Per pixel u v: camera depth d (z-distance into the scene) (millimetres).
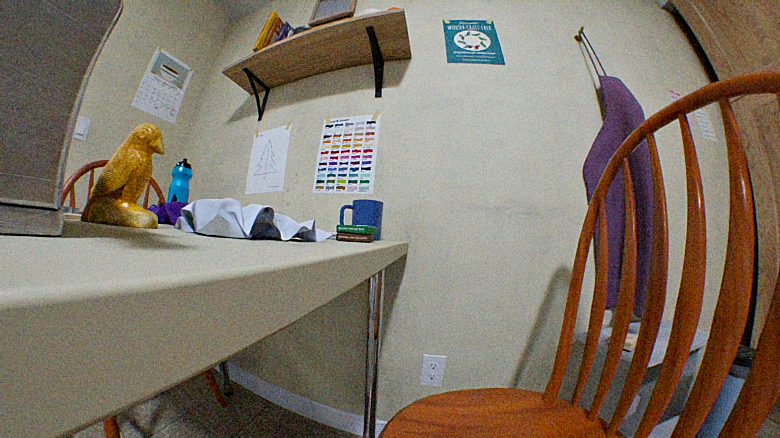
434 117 592
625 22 413
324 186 652
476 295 513
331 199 642
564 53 496
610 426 131
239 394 601
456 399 292
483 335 494
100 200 118
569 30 492
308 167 677
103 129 483
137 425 266
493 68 560
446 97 589
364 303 583
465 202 547
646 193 302
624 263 216
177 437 306
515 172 520
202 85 988
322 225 641
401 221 584
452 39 605
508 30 556
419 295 550
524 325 468
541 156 503
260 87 765
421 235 566
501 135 538
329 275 113
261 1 939
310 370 601
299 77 731
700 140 308
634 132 204
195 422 390
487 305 502
